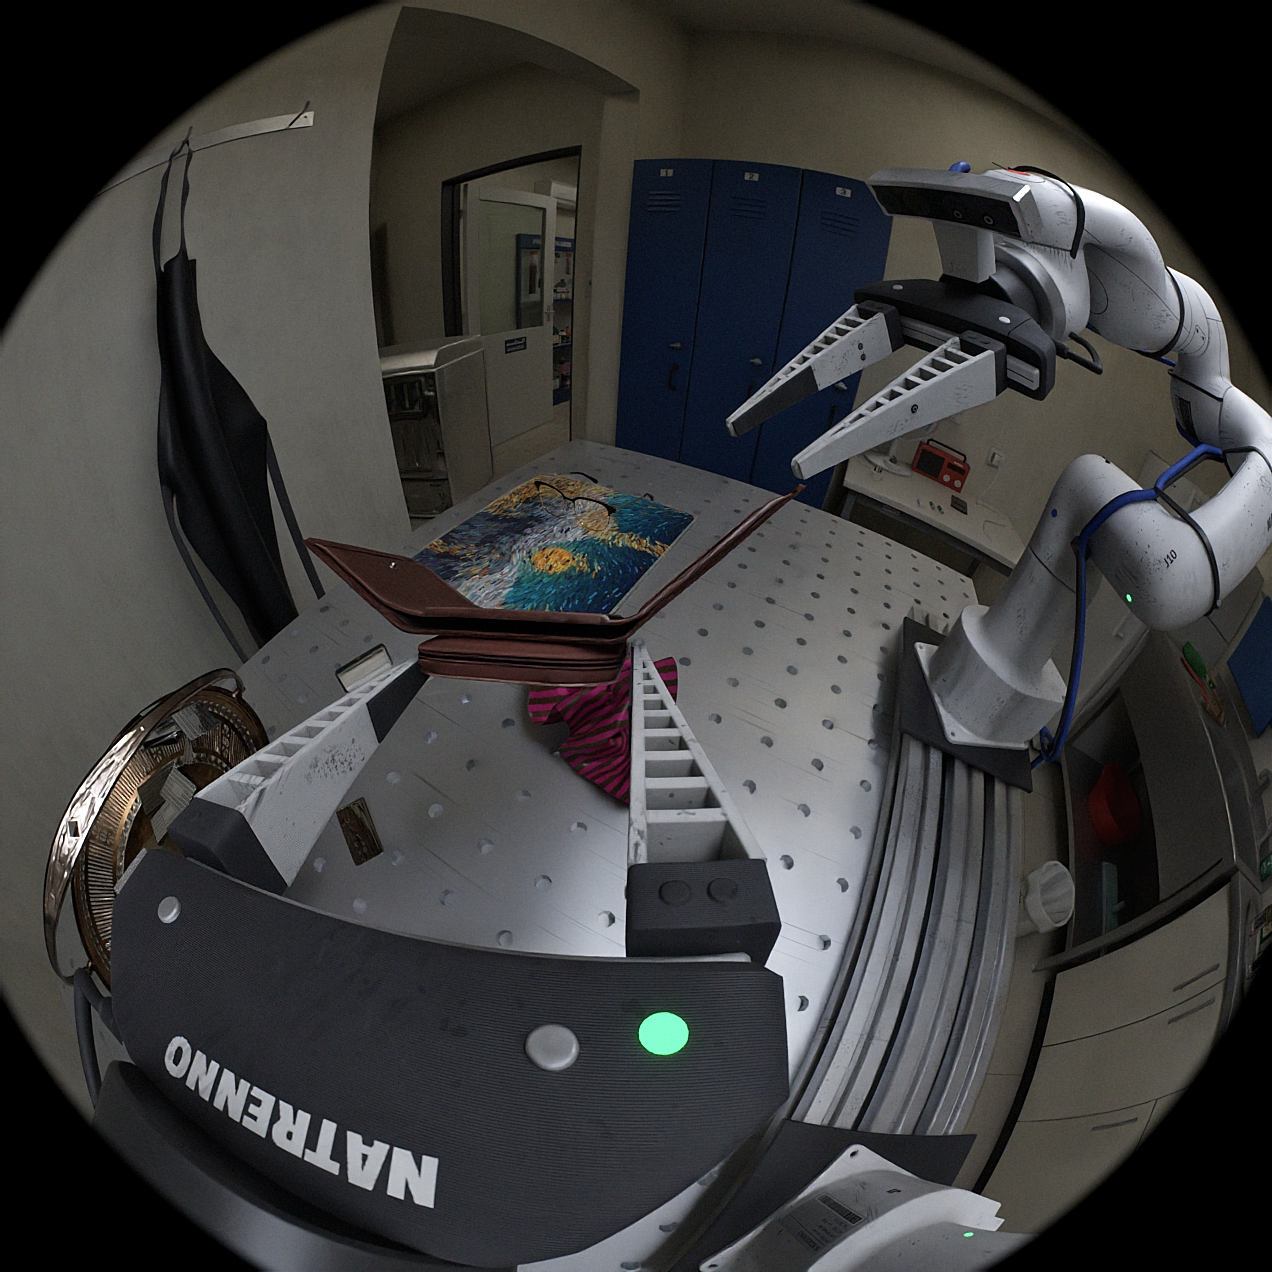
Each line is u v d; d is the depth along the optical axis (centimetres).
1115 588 16.7
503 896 27.9
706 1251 7.4
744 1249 7.0
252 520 54.3
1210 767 33.9
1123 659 92.3
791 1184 10.9
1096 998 43.6
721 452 154.5
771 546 60.4
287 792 8.2
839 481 177.4
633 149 80.7
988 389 11.6
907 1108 13.6
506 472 273.9
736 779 35.5
